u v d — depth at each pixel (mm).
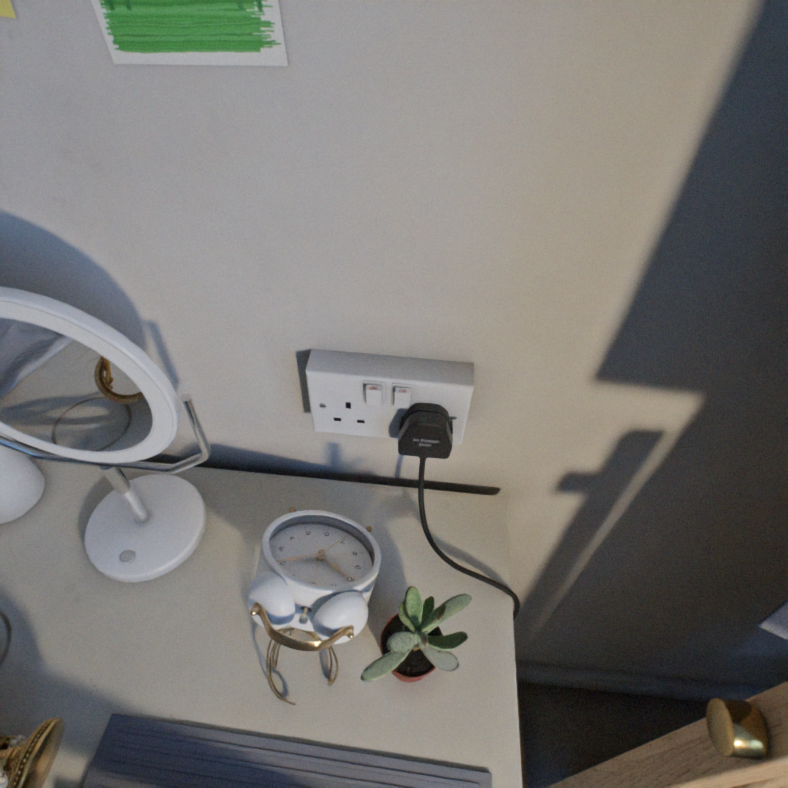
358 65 308
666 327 428
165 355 506
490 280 410
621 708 1141
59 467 612
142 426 416
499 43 293
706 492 594
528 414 523
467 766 438
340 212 378
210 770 428
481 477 612
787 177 333
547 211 364
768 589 759
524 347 458
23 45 316
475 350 466
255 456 622
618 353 453
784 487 574
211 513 581
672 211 356
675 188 344
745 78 295
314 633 486
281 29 296
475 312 434
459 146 337
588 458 567
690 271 388
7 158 370
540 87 308
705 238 368
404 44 298
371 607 520
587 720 1124
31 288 458
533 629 962
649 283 399
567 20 283
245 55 308
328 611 431
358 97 320
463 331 451
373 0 284
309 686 473
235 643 494
